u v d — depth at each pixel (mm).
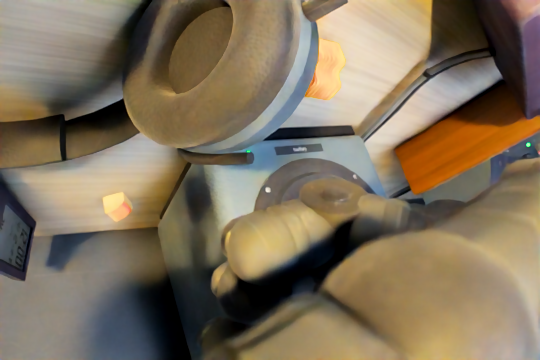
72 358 361
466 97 399
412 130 450
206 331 81
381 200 71
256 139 143
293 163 303
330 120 346
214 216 269
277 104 130
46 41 154
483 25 233
